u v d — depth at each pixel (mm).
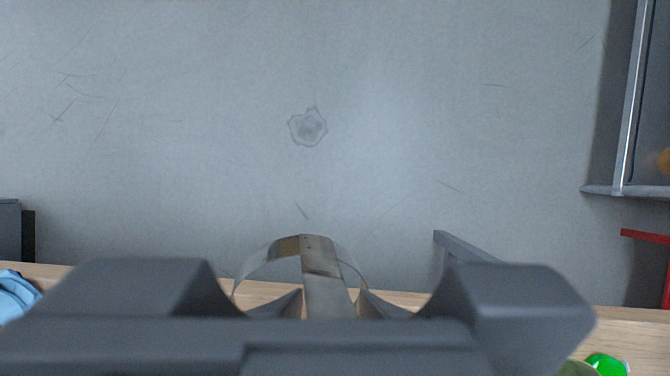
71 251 1194
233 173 1186
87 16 1128
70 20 1128
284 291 324
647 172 1021
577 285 1254
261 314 86
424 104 1183
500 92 1186
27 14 1122
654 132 1011
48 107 1150
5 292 276
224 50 1150
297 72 1162
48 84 1144
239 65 1155
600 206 1231
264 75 1160
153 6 1131
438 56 1170
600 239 1242
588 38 1178
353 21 1153
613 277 1256
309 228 1210
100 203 1182
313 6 1145
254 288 326
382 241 1221
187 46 1145
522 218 1227
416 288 1239
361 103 1177
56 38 1132
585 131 1206
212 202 1193
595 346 320
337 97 1173
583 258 1246
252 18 1143
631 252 1249
